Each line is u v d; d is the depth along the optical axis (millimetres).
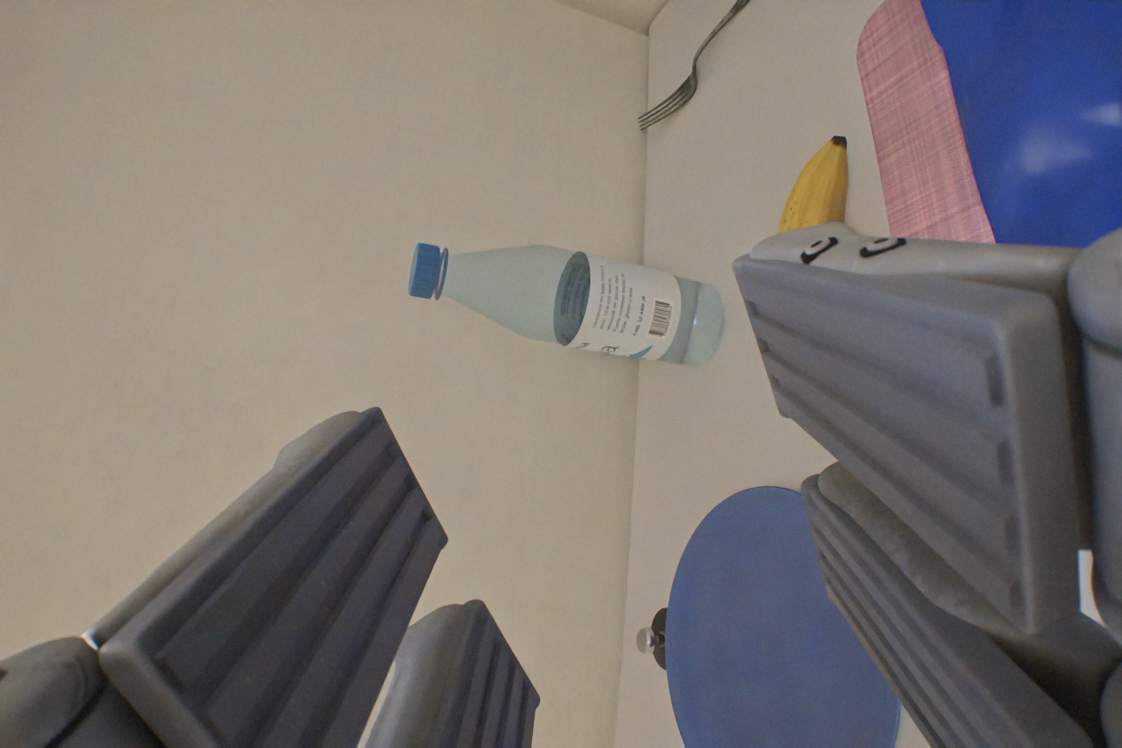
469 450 485
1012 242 216
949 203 249
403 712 60
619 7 578
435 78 512
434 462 473
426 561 67
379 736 59
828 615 286
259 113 445
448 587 464
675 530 445
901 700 56
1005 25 218
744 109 418
